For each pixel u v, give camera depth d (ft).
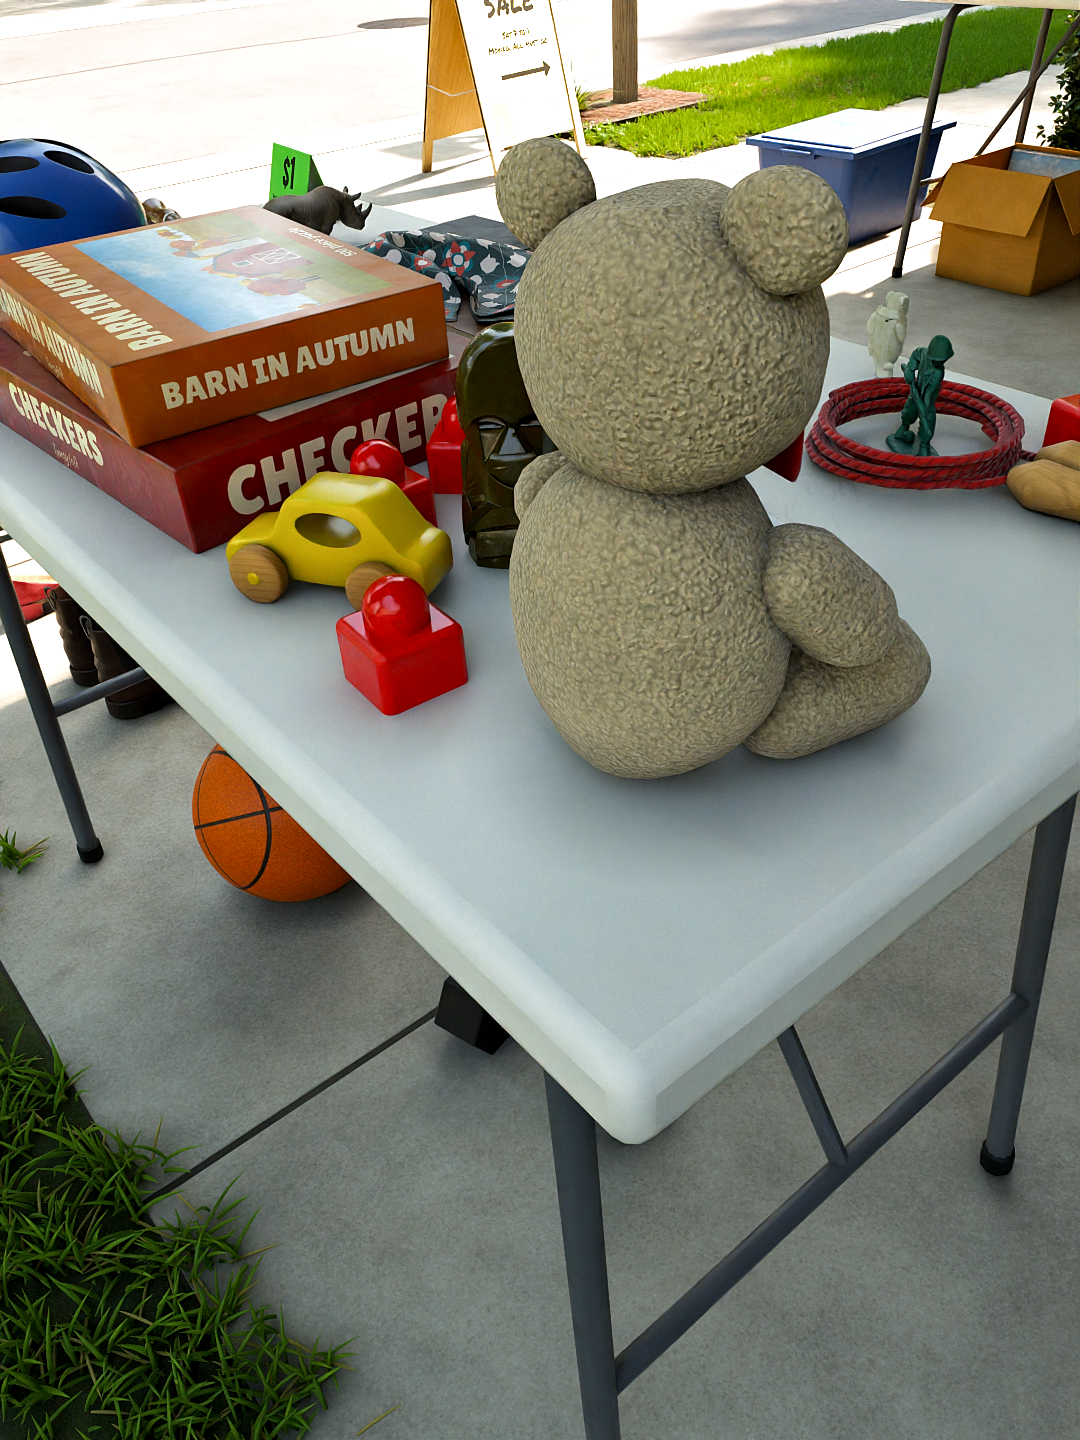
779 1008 1.387
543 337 1.284
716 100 18.647
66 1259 3.618
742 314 1.178
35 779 5.621
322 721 1.795
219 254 2.702
